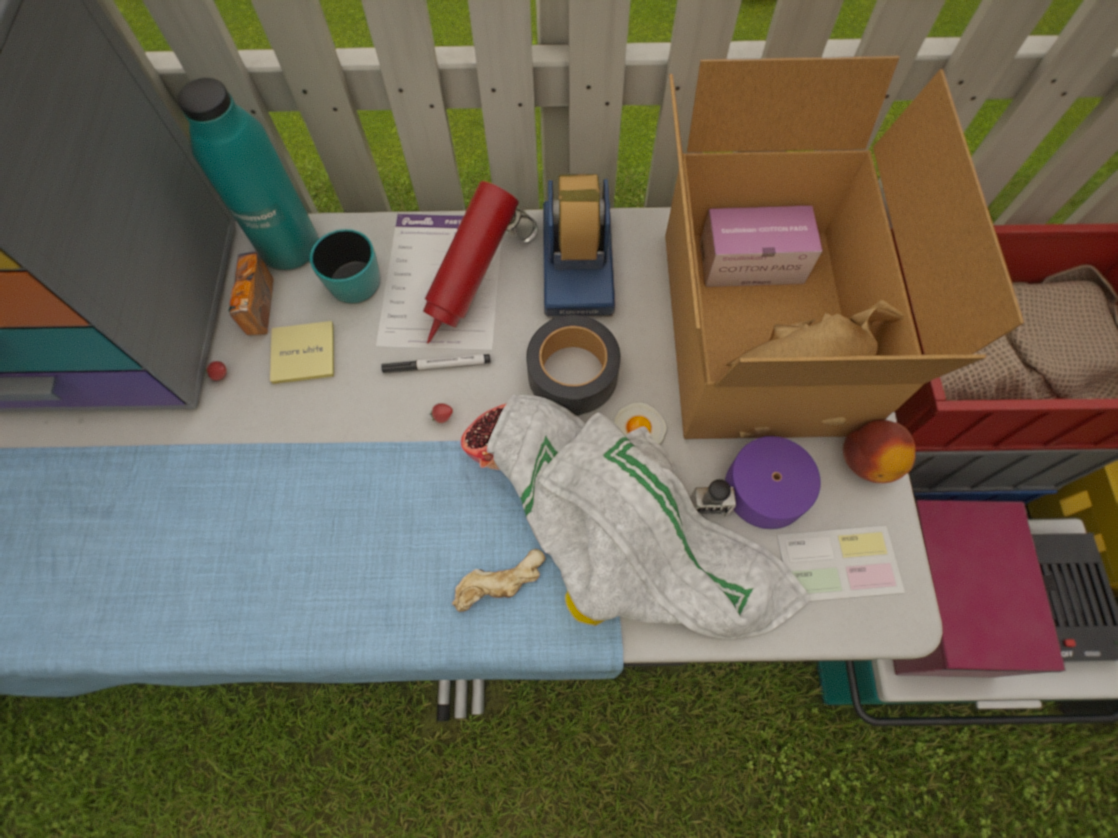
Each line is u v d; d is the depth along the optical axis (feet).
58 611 2.490
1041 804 4.227
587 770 4.387
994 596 3.265
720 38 2.697
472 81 2.936
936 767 4.374
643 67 2.883
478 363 2.848
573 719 4.505
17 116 1.868
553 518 2.498
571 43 2.708
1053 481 4.031
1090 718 3.753
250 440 2.747
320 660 2.411
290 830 4.274
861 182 2.721
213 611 2.484
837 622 2.451
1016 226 3.383
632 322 2.942
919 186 2.386
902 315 2.414
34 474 2.696
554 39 2.899
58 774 4.409
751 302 2.959
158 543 2.584
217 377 2.800
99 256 2.193
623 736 4.381
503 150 3.213
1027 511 4.833
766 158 2.682
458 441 2.733
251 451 2.725
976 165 3.340
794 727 4.409
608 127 3.096
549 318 2.953
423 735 4.476
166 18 2.591
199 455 2.720
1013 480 3.999
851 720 4.486
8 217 1.832
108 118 2.248
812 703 4.478
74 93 2.091
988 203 3.590
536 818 4.286
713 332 2.904
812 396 2.376
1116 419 3.180
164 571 2.543
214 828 4.247
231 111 2.390
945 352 2.210
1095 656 3.567
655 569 2.372
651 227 3.136
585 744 4.446
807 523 2.592
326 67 2.793
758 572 2.439
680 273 2.738
